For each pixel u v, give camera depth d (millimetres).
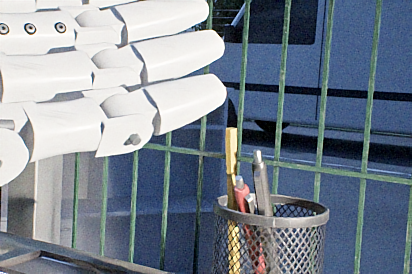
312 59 8257
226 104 2677
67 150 161
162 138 2867
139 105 172
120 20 201
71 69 174
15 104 155
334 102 8139
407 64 7655
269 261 437
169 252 2948
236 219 426
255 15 8634
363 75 7929
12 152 147
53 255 613
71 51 181
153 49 191
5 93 163
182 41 196
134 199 835
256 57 8667
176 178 2918
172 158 2898
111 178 2795
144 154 2843
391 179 655
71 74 174
